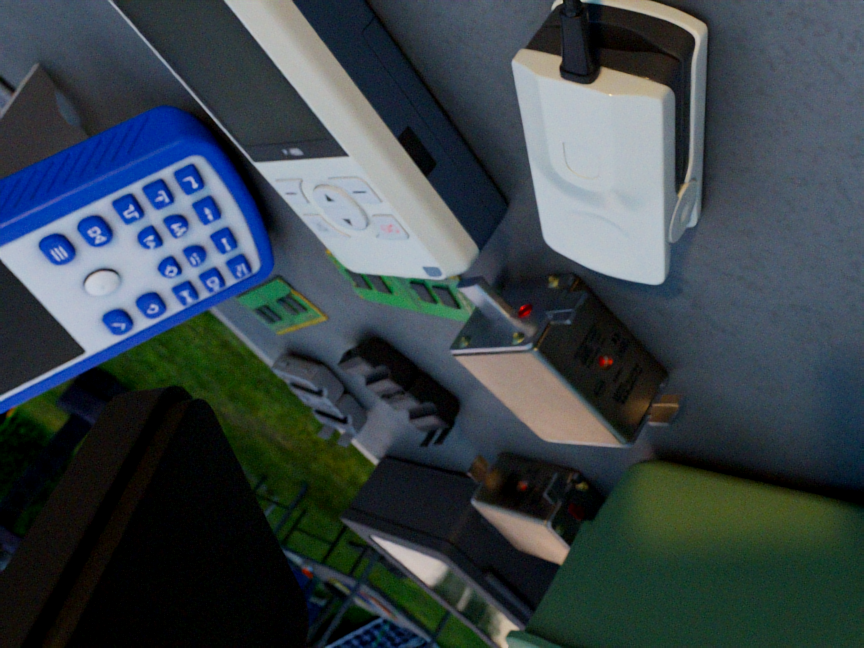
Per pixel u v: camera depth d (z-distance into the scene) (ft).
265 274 1.286
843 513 0.957
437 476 1.751
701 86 0.633
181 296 1.230
